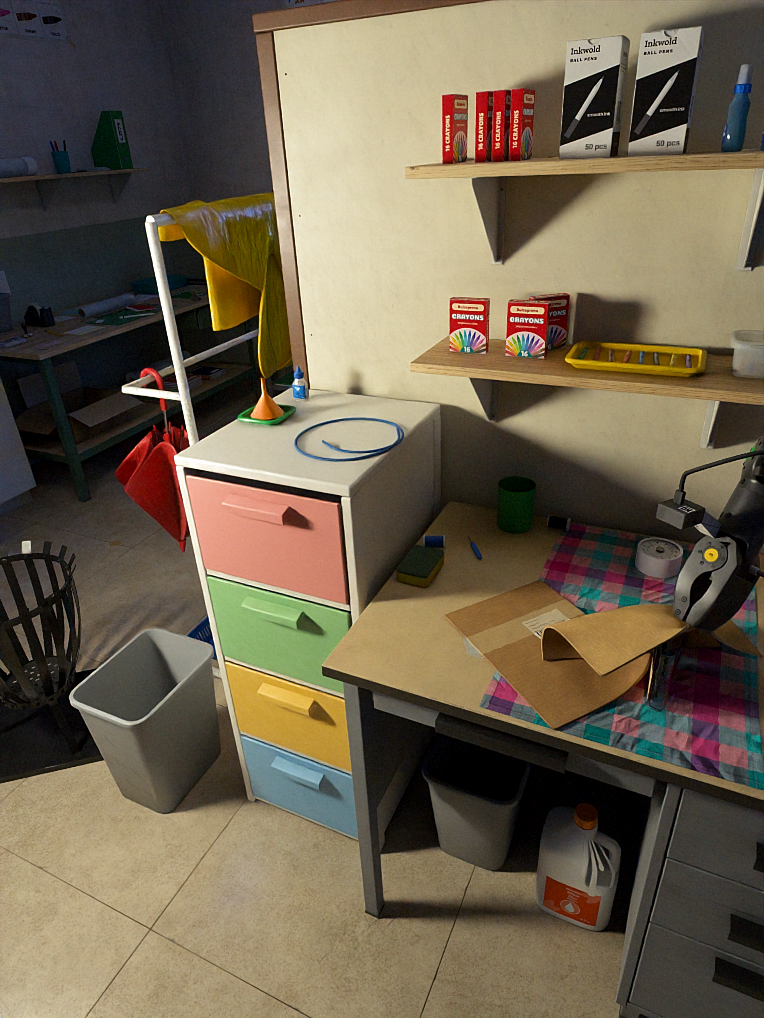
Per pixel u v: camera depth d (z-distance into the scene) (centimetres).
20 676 170.9
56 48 341.8
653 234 112.9
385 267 136.2
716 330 115.4
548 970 133.4
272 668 140.6
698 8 97.2
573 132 99.2
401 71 118.2
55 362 372.7
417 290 135.5
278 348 195.2
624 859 152.9
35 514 317.2
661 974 110.8
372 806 127.9
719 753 88.2
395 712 109.5
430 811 166.3
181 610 244.7
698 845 94.3
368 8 115.5
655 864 99.7
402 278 135.7
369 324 143.7
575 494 141.1
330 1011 128.9
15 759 187.2
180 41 400.3
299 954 138.3
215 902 148.7
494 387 137.6
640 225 113.1
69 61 349.5
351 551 115.9
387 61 118.4
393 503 128.5
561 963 134.4
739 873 93.3
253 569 128.7
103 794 175.5
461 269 129.7
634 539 135.4
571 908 138.3
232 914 146.2
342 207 134.3
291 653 135.5
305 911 146.0
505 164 99.6
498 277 127.3
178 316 380.4
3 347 299.8
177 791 169.1
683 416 124.3
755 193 104.0
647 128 95.1
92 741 191.6
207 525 128.6
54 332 321.2
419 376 144.2
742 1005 105.6
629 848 155.2
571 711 95.3
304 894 149.4
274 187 138.5
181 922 145.2
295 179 135.9
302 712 138.8
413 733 147.5
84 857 159.9
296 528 118.6
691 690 98.3
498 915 143.3
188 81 409.7
